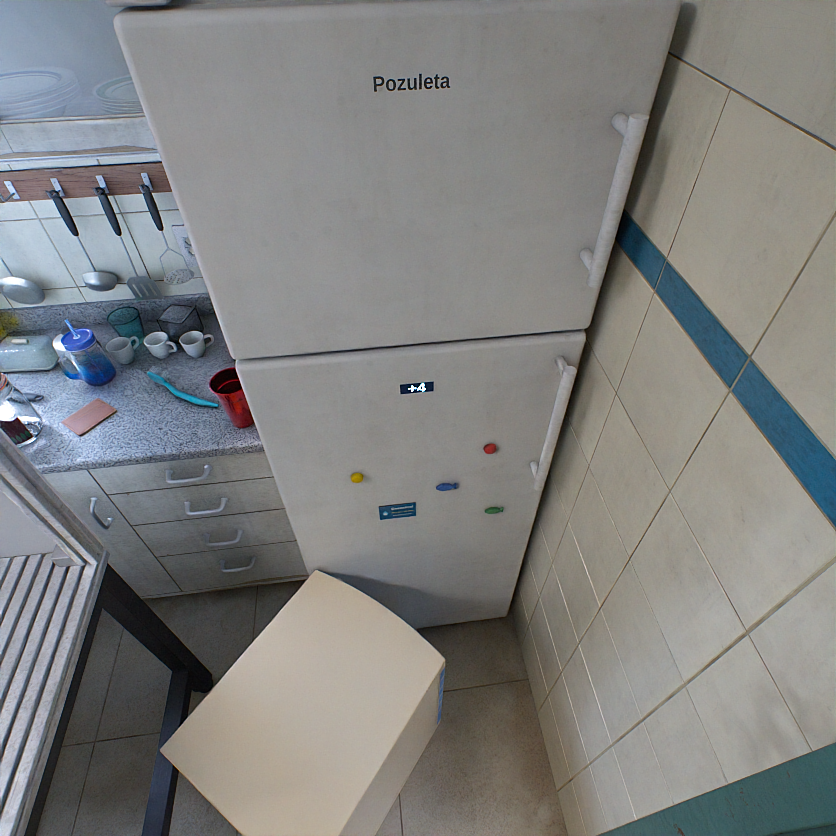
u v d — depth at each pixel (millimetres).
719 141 574
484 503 1246
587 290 829
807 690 528
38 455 1213
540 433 1079
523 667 1719
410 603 1606
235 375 1231
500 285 801
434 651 1224
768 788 592
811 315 478
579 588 1146
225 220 675
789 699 554
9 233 1338
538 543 1426
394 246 731
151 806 1296
